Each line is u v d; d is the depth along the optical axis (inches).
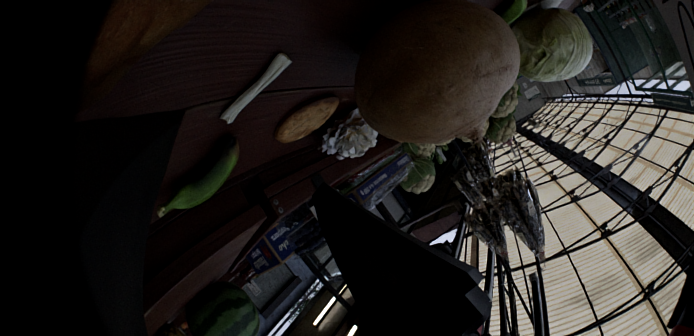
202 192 4.29
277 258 16.50
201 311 9.21
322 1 3.22
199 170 4.36
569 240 104.93
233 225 7.01
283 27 3.15
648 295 40.95
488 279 55.41
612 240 84.46
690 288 2.90
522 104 472.90
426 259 3.08
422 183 37.36
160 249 3.17
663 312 30.99
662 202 71.88
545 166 221.71
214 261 6.51
